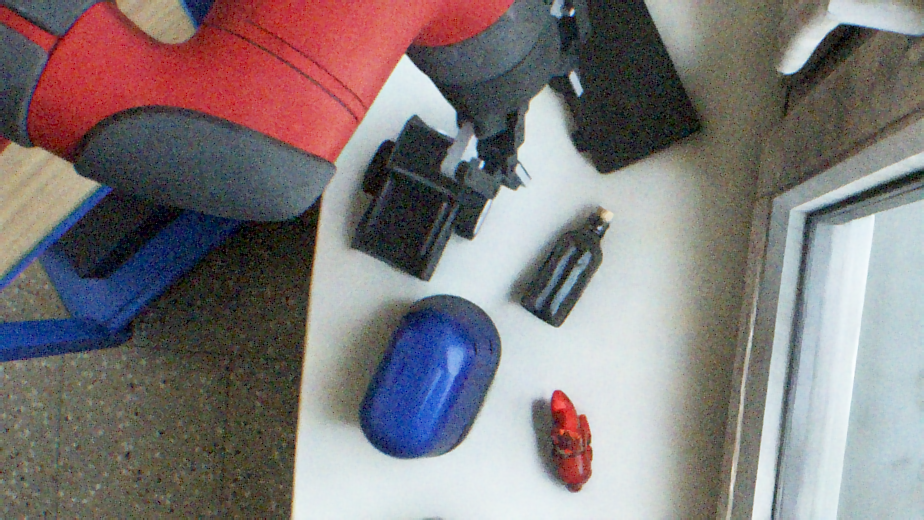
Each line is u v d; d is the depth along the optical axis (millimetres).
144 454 1681
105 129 398
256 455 1723
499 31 550
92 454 1661
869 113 574
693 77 990
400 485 985
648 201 997
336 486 974
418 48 542
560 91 768
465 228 931
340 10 429
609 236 995
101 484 1670
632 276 1003
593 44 955
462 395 893
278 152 432
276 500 1738
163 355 1669
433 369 856
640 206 997
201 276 1667
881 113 548
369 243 905
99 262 1414
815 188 770
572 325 998
